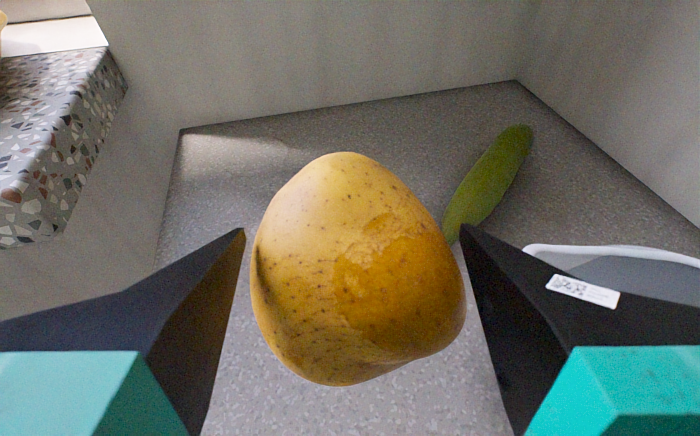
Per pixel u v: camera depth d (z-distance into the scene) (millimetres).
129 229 517
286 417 200
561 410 63
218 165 363
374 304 96
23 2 386
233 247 109
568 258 155
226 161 367
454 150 365
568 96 389
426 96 444
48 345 65
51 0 390
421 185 330
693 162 279
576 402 58
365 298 96
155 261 280
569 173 333
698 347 58
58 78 292
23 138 231
